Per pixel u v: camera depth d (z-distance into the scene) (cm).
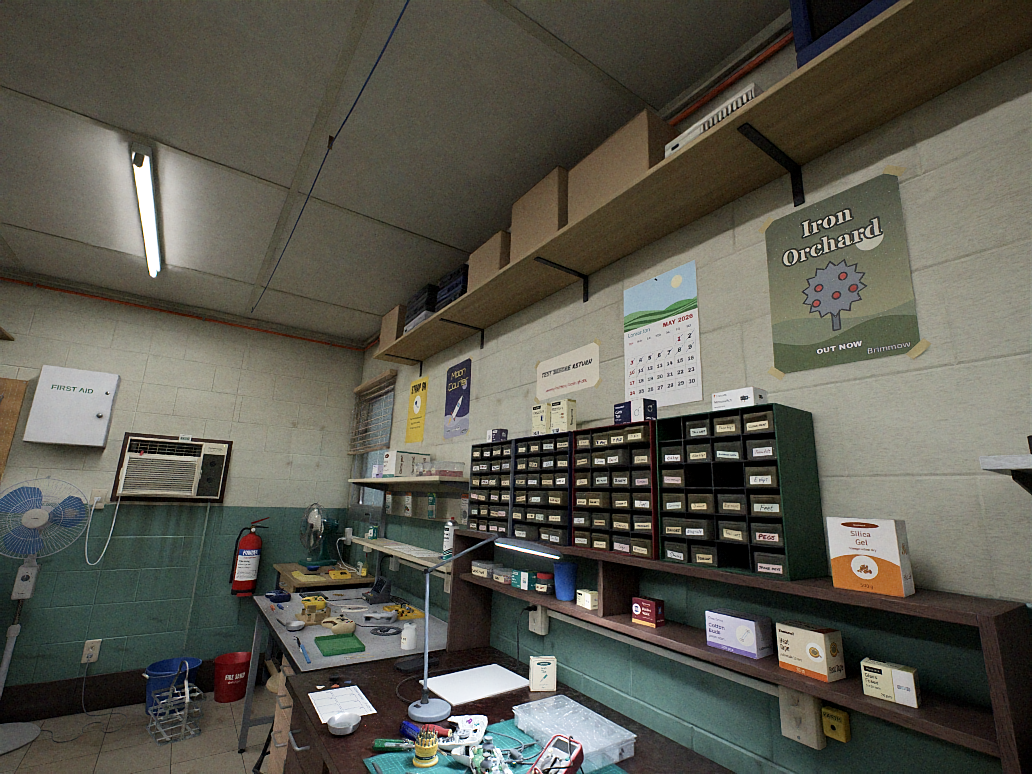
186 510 325.5
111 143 182.6
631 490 124.6
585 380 170.4
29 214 233.7
